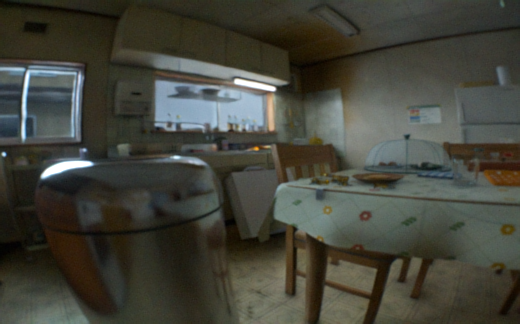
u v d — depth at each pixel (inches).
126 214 10.89
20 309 21.58
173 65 72.95
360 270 41.39
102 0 49.33
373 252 24.41
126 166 12.23
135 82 65.79
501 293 23.71
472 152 35.46
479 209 12.50
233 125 102.01
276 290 36.39
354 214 18.78
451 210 13.87
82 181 10.65
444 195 15.21
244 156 76.91
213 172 17.42
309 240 25.41
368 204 18.34
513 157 30.14
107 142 65.23
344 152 119.96
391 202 17.06
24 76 47.54
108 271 10.56
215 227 15.68
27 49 44.44
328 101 122.90
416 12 61.21
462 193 15.18
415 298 28.67
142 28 56.31
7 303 21.96
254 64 88.22
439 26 68.48
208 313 13.87
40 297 26.26
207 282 14.16
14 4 37.11
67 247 10.34
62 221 10.07
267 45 93.12
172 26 62.83
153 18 57.97
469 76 74.10
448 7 53.79
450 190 16.64
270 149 84.29
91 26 56.17
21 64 45.86
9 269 32.57
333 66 117.80
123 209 10.85
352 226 18.37
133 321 10.92
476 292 26.12
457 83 78.26
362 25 76.57
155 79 78.53
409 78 92.25
